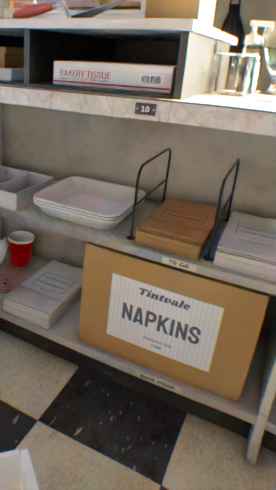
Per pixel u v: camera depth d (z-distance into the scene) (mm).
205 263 817
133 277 903
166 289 868
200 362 872
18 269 1363
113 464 843
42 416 959
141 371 943
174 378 919
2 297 1206
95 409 985
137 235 881
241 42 4852
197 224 913
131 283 910
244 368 821
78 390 1041
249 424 897
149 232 871
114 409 986
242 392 882
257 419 819
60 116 1248
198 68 807
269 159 975
